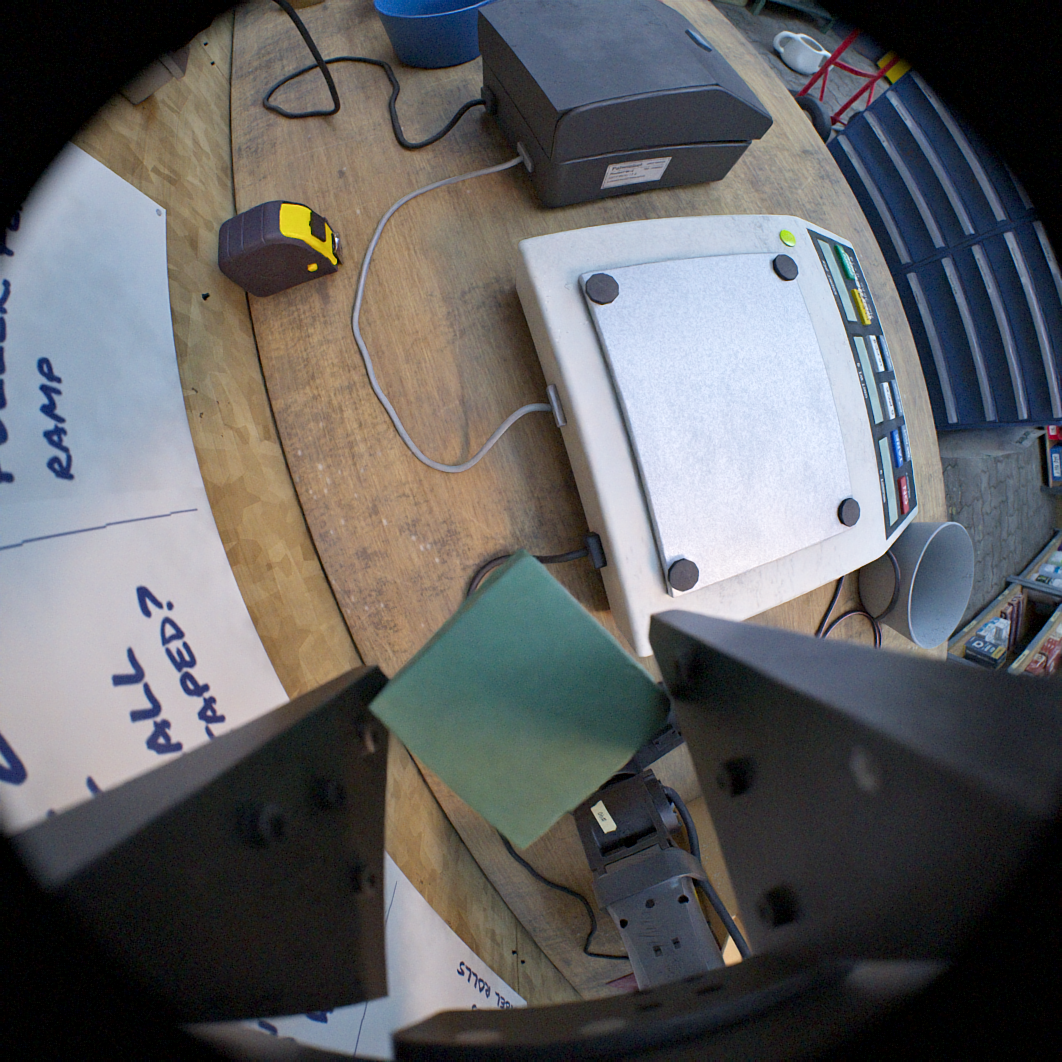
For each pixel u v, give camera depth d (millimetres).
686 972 145
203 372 236
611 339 241
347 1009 120
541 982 381
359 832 61
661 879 197
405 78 272
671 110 188
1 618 66
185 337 216
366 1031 117
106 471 132
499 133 293
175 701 140
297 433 326
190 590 176
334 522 338
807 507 262
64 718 81
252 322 320
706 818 364
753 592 277
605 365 251
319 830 50
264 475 298
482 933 327
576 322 246
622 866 216
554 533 349
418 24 200
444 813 398
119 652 118
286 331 312
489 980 265
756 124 205
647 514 265
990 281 604
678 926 172
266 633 243
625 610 280
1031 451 1319
